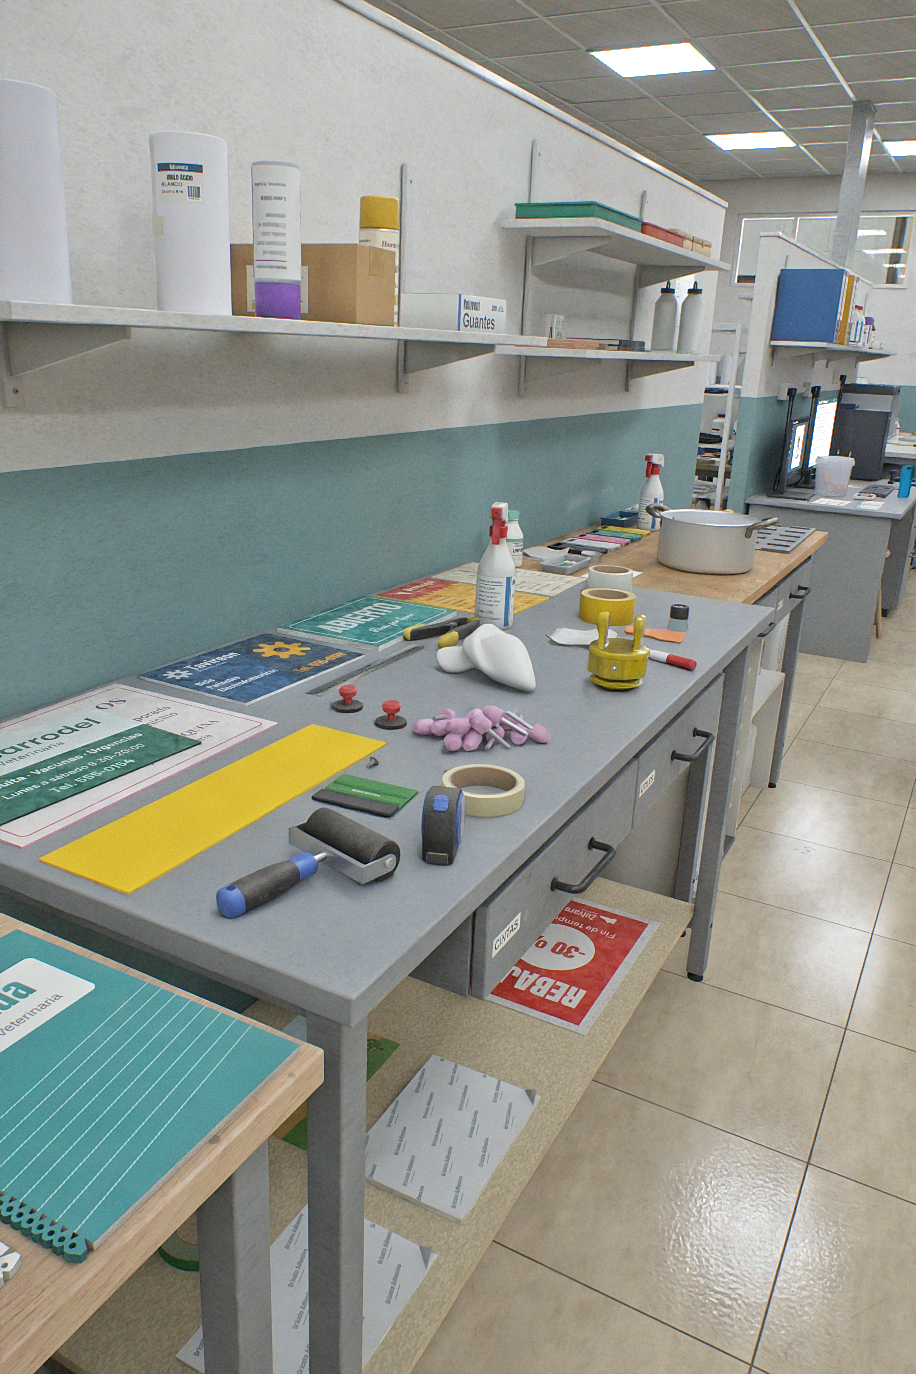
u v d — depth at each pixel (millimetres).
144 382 1461
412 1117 1657
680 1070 2075
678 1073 2066
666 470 3769
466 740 1294
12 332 1227
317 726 1355
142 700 1424
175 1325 1304
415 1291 1364
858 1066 2109
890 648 5227
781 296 4755
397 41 1837
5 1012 758
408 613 1916
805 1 4745
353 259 1460
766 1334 1521
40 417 1317
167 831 1051
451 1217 1474
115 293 1386
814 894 2782
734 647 1837
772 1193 1778
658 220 3198
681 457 3909
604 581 2155
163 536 1552
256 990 906
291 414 1770
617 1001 1992
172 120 1417
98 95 1303
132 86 1347
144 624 1552
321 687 1514
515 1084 1756
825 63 5717
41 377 1307
